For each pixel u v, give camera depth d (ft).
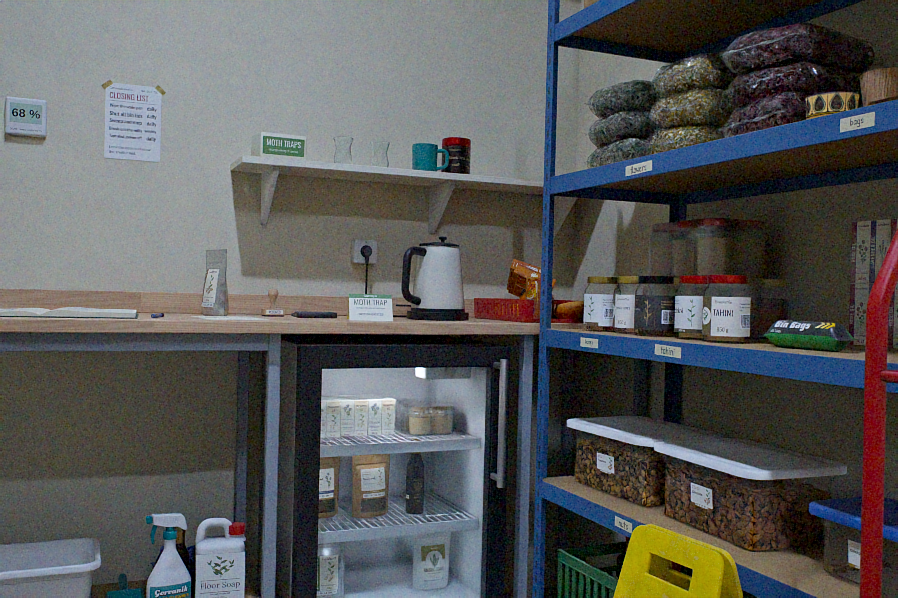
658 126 6.930
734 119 5.703
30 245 7.607
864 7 6.218
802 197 6.717
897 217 5.934
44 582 6.635
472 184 8.825
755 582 5.091
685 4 6.692
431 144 8.565
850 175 6.247
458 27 9.189
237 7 8.273
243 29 8.300
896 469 5.902
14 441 7.587
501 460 7.452
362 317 7.450
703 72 6.047
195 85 8.134
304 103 8.549
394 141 8.929
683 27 7.260
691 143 6.098
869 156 5.730
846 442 6.289
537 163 9.599
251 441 8.407
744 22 7.089
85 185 7.774
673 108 6.277
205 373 8.222
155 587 6.830
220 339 6.778
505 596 9.405
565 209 9.309
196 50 8.132
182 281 8.122
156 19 7.985
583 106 9.676
